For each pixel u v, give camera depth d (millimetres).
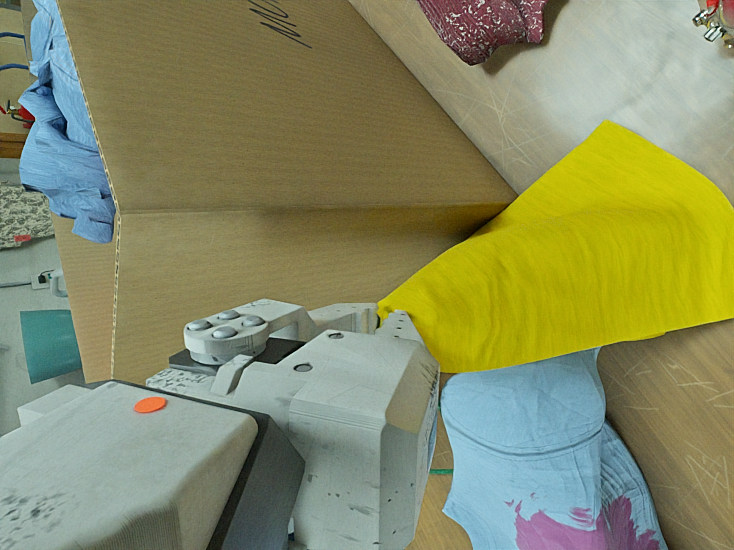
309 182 185
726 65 204
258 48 245
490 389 251
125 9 202
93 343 469
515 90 291
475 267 189
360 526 76
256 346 102
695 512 241
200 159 160
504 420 242
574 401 230
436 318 165
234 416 57
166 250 152
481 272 187
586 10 249
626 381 261
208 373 96
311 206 176
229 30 242
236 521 51
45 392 1691
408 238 249
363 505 75
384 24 380
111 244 556
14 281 1889
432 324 166
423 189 233
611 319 210
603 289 208
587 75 254
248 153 177
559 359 245
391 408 74
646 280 214
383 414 71
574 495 221
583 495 220
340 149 216
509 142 301
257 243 177
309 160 196
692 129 218
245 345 99
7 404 1607
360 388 80
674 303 216
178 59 196
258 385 85
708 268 214
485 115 313
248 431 55
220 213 150
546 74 273
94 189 443
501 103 301
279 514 64
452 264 193
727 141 208
